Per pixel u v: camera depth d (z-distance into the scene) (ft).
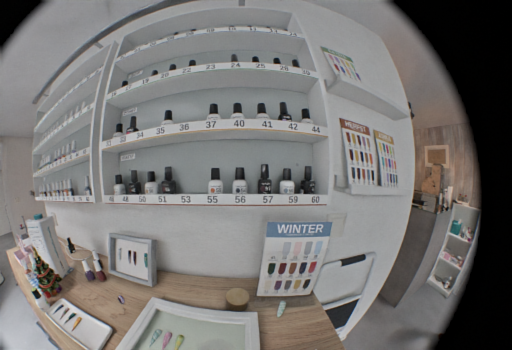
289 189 0.889
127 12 0.622
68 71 1.008
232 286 1.108
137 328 0.552
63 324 0.355
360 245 1.057
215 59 0.885
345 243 1.079
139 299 0.873
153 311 0.724
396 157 0.754
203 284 1.140
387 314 1.219
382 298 1.801
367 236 1.027
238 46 0.791
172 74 0.749
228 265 1.255
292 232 0.806
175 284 1.120
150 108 1.036
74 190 1.331
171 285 1.101
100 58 0.833
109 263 1.094
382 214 0.952
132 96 0.891
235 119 0.779
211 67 0.716
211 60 0.891
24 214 2.609
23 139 2.156
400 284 1.357
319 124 0.794
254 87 0.913
